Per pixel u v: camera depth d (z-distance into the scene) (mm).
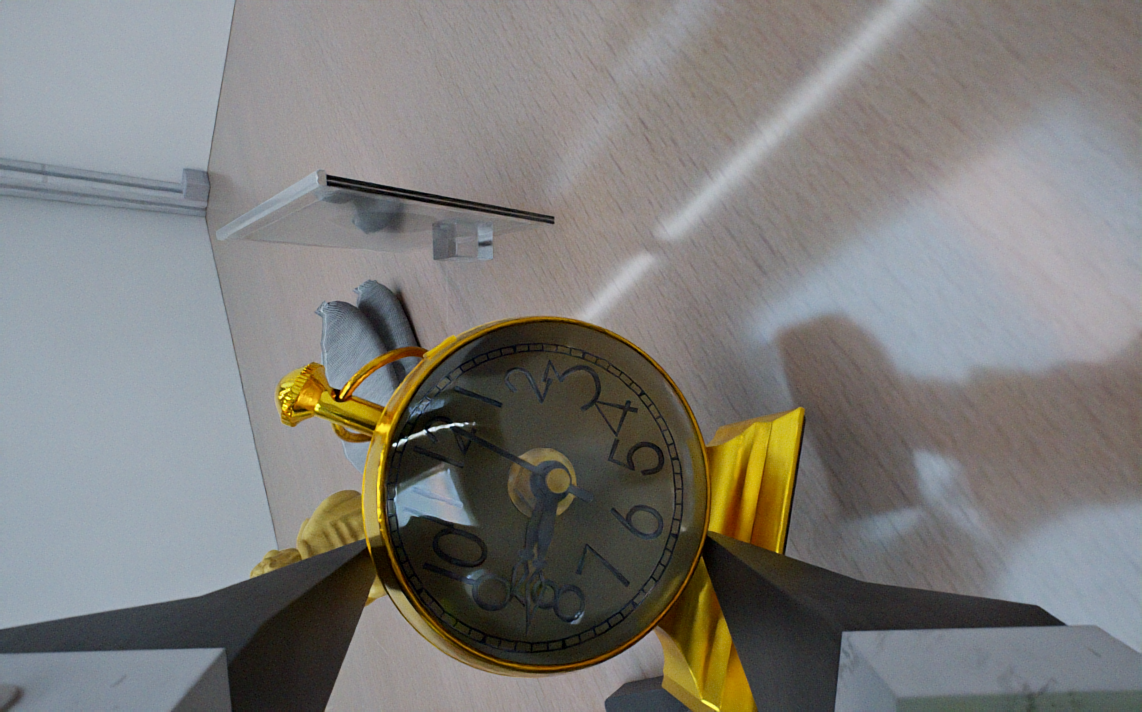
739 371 213
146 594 627
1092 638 68
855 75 176
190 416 763
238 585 89
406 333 400
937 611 77
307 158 559
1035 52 144
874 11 171
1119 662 64
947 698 59
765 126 199
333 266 524
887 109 170
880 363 176
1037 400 148
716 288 219
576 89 269
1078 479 143
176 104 810
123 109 784
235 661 67
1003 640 68
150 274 844
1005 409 153
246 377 810
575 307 279
